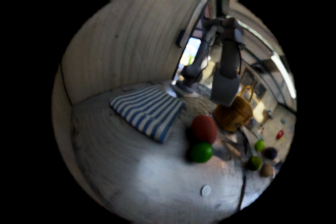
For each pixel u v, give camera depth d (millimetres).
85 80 71
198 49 256
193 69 295
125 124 112
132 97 172
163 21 135
